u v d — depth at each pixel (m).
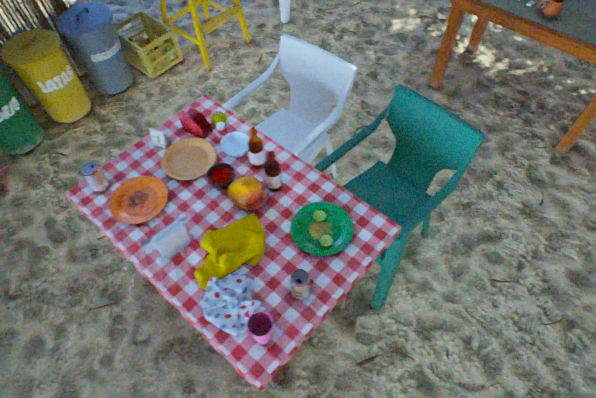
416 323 2.084
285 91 3.024
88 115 2.966
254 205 1.514
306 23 3.459
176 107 2.977
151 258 1.488
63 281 2.276
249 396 1.928
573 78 2.990
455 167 1.827
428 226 2.236
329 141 2.264
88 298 2.221
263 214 1.571
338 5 3.586
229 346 1.311
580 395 1.885
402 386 1.931
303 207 1.559
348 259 1.458
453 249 2.294
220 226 1.550
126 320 2.148
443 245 2.310
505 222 2.373
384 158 2.659
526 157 2.620
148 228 1.556
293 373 1.975
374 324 2.092
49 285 2.266
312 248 1.470
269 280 1.426
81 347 2.081
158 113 2.955
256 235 1.494
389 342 2.041
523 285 2.168
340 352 2.023
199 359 2.028
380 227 1.522
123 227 1.562
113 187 1.666
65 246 2.397
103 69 2.874
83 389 1.975
